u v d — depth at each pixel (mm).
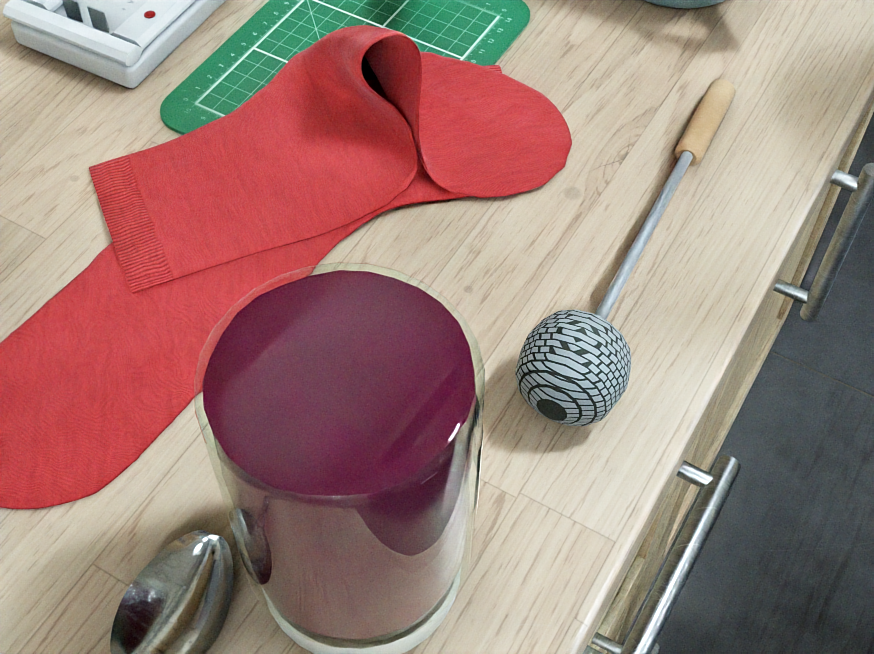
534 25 621
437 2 629
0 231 531
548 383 440
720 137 570
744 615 1321
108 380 478
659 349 493
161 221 529
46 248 525
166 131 571
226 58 600
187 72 597
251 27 615
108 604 422
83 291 507
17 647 413
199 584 423
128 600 413
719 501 552
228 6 629
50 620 419
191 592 422
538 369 442
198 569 425
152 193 541
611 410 474
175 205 535
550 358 439
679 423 470
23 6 591
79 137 568
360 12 623
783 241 530
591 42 613
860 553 1368
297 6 626
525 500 449
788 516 1397
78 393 473
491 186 544
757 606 1327
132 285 507
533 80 595
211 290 508
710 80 595
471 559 434
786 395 1502
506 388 480
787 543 1375
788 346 1549
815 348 1547
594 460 460
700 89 591
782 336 1559
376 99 545
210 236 524
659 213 516
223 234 524
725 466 562
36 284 512
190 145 558
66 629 417
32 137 568
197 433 466
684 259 523
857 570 1355
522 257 523
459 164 552
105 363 484
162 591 421
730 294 511
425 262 521
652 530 902
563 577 430
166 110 577
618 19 624
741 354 1060
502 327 499
